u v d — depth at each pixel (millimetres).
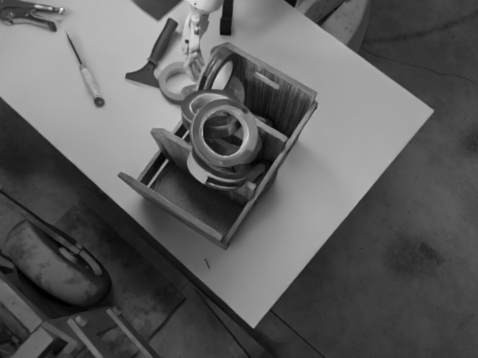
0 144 1814
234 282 878
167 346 1605
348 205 919
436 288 1657
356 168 940
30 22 1024
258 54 1013
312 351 1599
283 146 708
